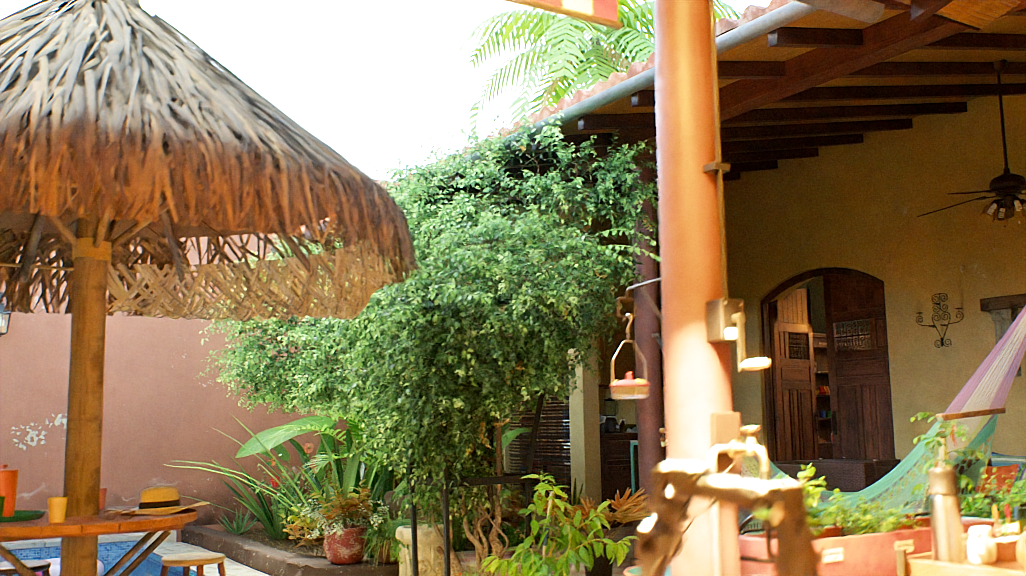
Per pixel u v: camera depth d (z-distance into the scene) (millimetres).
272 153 3756
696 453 2789
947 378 9787
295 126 4265
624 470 10691
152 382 11388
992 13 4875
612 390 3137
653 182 7177
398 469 6822
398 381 6540
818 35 5812
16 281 5741
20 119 3264
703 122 2921
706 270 2857
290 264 5805
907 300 10225
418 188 7378
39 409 10731
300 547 9863
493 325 6308
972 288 9615
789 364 12164
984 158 9588
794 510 1119
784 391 12047
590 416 10562
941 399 9829
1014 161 9327
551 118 7069
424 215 7502
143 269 5948
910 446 10097
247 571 8812
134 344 11334
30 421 10670
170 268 6023
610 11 2988
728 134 8836
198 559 5021
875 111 9000
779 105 8216
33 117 3277
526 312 6540
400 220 4450
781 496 1116
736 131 8895
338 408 7600
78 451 4411
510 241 6640
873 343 10704
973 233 9640
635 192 7193
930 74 7412
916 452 4921
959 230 9770
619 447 10702
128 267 5952
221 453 11706
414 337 6295
